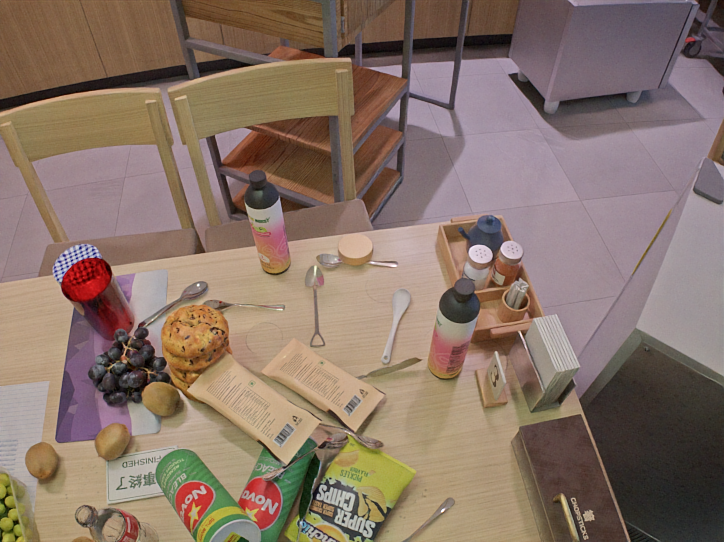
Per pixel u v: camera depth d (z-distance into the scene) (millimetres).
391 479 670
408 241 959
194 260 936
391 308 874
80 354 819
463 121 2310
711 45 2830
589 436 677
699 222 806
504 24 2543
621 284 1781
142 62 2381
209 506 567
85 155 2211
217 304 875
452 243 948
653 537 1056
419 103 2389
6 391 777
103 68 2358
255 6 1210
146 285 901
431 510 682
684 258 762
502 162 2149
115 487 689
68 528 656
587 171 2122
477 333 810
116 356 759
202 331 693
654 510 978
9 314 866
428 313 867
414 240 960
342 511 648
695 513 895
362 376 789
